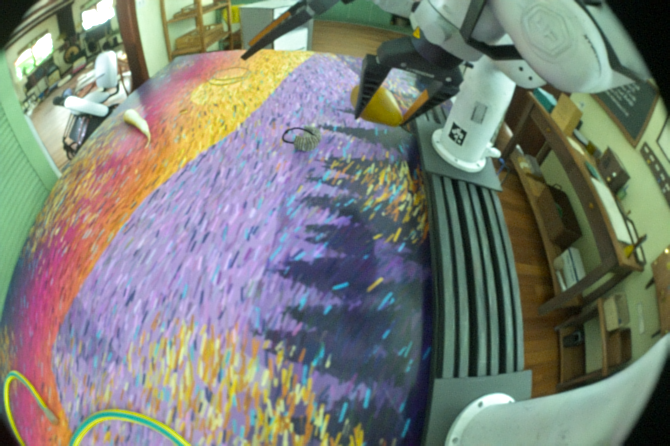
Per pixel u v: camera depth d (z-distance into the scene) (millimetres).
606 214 699
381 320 353
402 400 292
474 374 279
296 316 350
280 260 392
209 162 493
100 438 197
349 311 358
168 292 350
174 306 340
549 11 55
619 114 669
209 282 365
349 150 530
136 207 427
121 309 324
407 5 200
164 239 396
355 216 442
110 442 200
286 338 333
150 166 485
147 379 276
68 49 3668
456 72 219
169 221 415
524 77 230
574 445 61
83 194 438
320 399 292
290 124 568
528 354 1081
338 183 479
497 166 1911
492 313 319
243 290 363
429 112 580
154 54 1600
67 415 195
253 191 458
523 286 1318
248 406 279
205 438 245
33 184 495
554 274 1179
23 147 395
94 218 407
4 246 362
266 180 473
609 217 682
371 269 393
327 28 3729
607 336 661
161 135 543
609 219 678
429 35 155
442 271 354
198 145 521
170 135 542
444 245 375
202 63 793
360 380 307
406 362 321
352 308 360
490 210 422
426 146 489
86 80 2831
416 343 336
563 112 1002
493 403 234
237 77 699
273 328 339
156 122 575
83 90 2631
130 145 526
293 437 261
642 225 593
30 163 455
